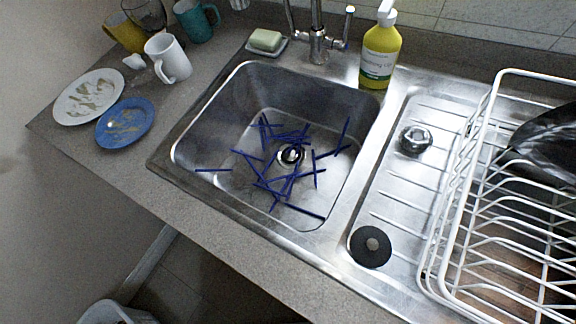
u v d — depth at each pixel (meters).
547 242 0.342
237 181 0.691
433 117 0.488
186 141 0.582
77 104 0.672
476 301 0.344
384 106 0.511
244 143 0.748
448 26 0.488
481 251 0.371
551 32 0.417
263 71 0.663
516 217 0.384
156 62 0.577
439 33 0.504
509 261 0.359
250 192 0.670
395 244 0.394
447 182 0.400
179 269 1.326
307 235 0.416
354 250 0.391
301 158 0.691
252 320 1.161
